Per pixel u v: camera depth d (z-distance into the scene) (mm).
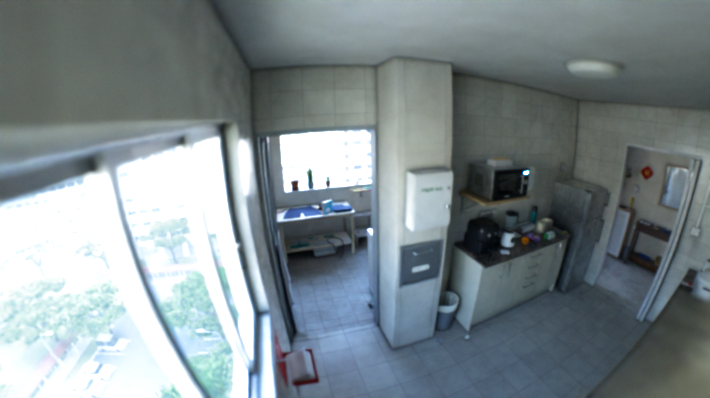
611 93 1908
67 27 131
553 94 2750
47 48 115
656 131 1938
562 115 2895
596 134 2770
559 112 2862
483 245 2446
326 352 2454
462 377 2055
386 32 1153
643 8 438
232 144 1250
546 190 3136
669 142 1808
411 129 1887
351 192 4790
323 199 4670
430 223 2002
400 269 2198
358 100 2106
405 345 2527
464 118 2445
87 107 178
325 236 4626
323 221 4782
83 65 163
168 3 336
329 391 1988
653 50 680
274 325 1664
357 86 2069
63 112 145
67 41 135
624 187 3494
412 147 1928
